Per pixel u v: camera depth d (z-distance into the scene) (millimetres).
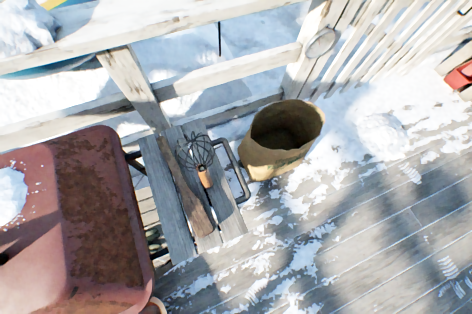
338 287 1110
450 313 1088
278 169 1140
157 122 922
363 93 1598
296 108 1072
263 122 1156
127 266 435
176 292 1072
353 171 1358
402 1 840
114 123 1103
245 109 1205
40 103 989
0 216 370
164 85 787
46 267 351
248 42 1732
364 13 835
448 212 1286
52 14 500
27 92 975
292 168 1298
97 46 497
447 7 1015
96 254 398
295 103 1027
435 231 1240
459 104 1602
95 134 539
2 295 333
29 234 368
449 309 1093
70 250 367
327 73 1155
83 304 364
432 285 1132
